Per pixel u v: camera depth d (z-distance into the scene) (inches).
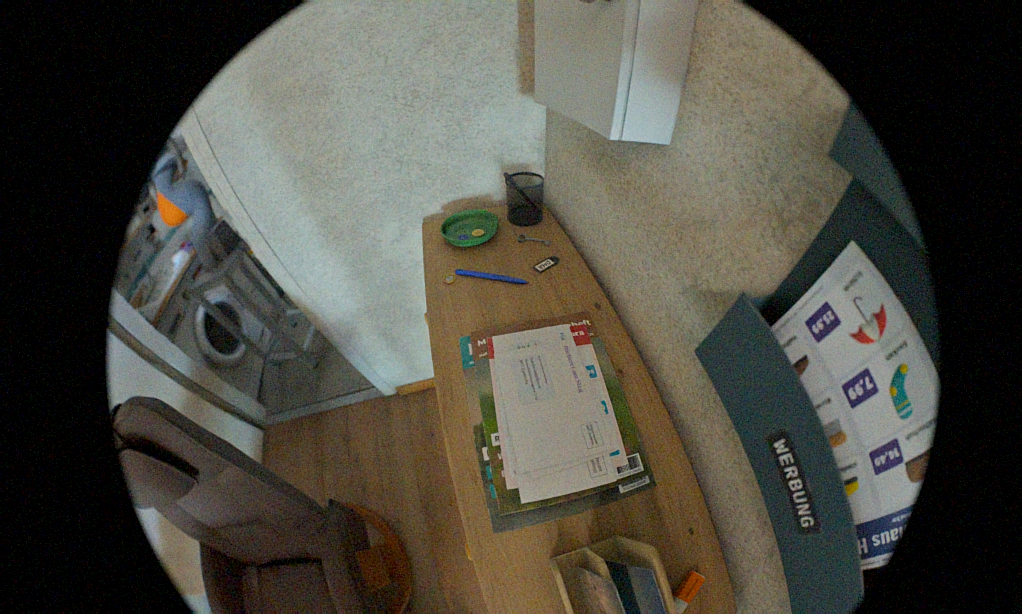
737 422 6.85
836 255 3.89
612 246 16.39
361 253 24.64
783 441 5.06
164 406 7.88
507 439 12.80
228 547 16.44
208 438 11.16
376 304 31.21
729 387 7.03
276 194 15.44
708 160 7.14
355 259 24.92
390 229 23.69
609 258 17.26
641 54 5.11
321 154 14.84
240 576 17.29
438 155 19.09
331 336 32.54
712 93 5.27
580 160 16.18
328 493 40.10
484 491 12.03
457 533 38.16
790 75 2.41
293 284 23.69
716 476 11.10
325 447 44.61
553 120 17.31
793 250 5.37
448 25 9.64
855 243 3.13
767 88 3.38
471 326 16.87
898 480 2.02
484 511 11.60
